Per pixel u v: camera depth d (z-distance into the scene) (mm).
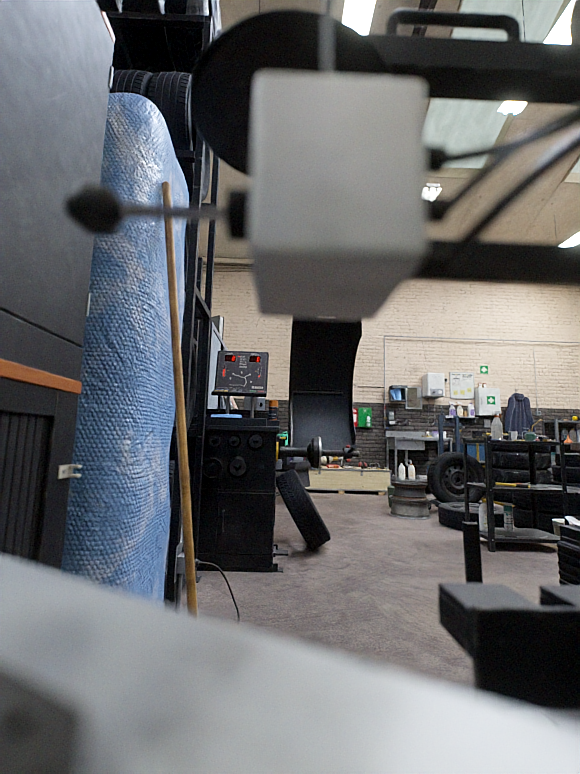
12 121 572
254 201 171
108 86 873
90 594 170
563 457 2956
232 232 214
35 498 677
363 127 176
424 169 175
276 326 6735
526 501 3544
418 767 84
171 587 1690
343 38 329
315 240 168
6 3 552
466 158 211
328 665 121
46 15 643
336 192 171
